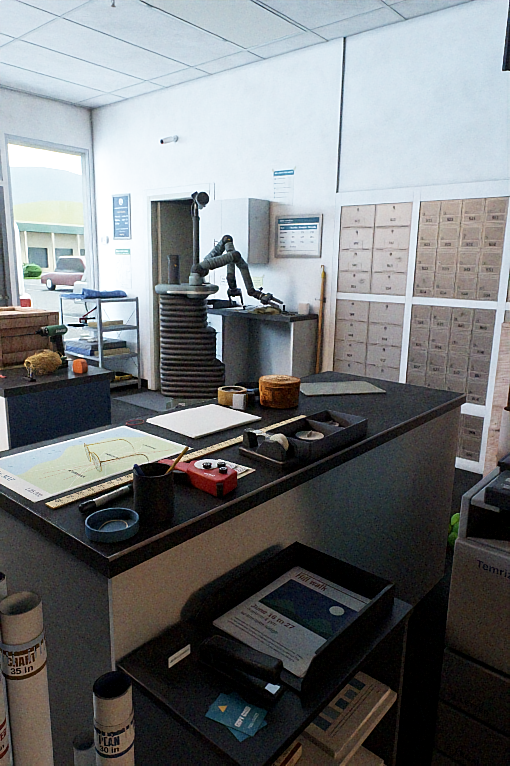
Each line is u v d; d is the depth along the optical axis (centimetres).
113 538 97.6
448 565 261.3
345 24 373.9
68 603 107.3
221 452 145.0
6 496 115.9
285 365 474.0
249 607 112.5
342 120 406.9
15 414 240.3
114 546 96.5
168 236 578.0
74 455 140.5
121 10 359.6
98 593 98.8
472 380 372.0
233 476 120.2
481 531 119.3
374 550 176.5
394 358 407.6
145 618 102.9
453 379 380.5
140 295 592.5
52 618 113.1
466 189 354.8
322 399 203.7
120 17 370.0
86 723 110.2
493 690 115.6
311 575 124.4
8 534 121.3
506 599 110.8
